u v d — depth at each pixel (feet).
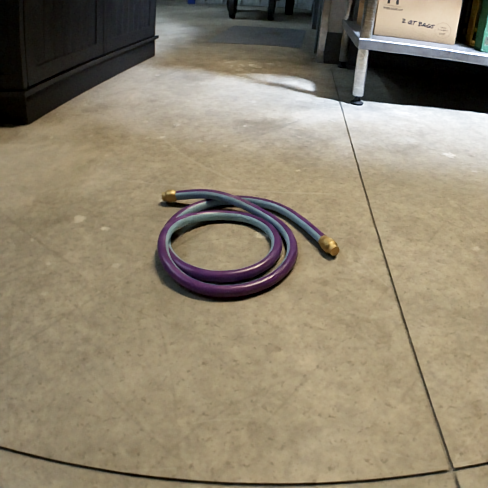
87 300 1.438
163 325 1.455
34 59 2.753
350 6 5.858
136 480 0.873
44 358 1.115
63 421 0.940
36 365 1.074
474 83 6.777
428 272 2.117
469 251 2.348
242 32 8.454
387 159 3.341
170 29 8.168
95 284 1.533
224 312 1.608
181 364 1.316
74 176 2.266
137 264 1.727
